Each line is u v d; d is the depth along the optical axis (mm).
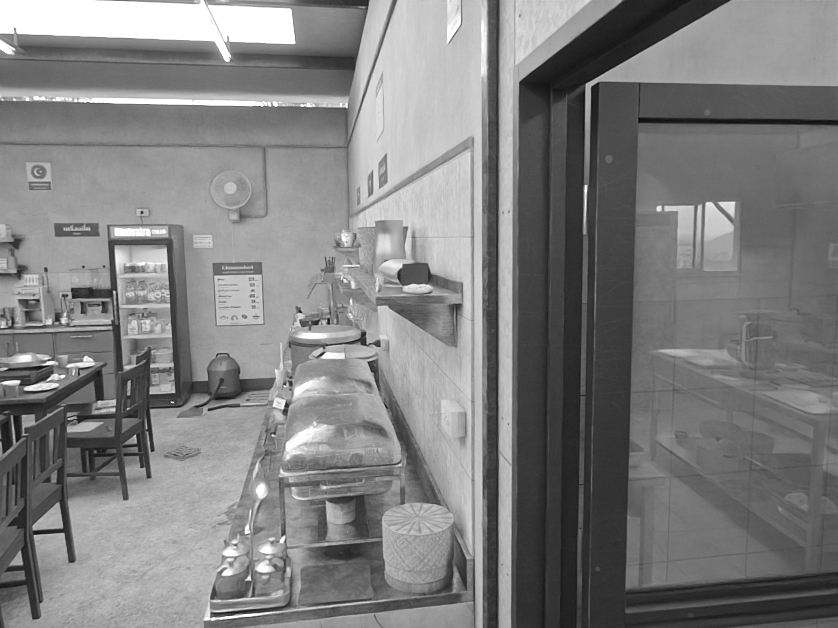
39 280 6705
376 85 3643
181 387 6502
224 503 4142
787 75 1340
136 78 6050
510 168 1184
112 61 5119
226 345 7110
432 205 1952
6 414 3840
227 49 4580
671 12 735
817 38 1342
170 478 4588
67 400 6303
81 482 4533
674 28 828
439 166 1822
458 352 1648
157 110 6713
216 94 6763
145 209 6767
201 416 6164
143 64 5570
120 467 4181
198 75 5968
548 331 1166
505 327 1249
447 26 1678
